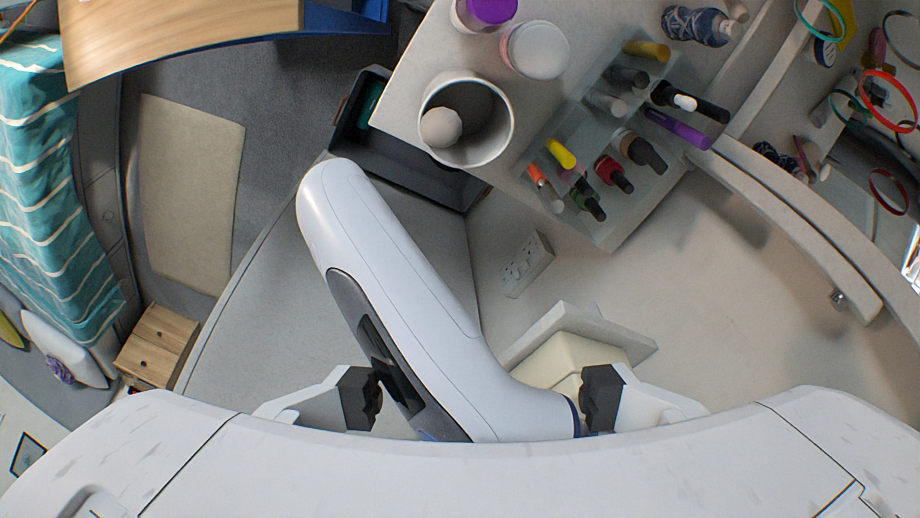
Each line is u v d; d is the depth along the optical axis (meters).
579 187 0.341
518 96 0.332
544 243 0.673
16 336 0.692
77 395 0.974
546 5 0.263
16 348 0.731
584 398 0.097
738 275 0.296
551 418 0.083
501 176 0.398
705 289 0.336
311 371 0.475
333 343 0.537
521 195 0.417
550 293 0.629
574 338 0.315
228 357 0.407
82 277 0.810
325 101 0.978
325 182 0.108
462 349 0.083
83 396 1.005
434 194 1.100
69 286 0.719
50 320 0.763
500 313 0.765
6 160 0.306
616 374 0.090
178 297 1.545
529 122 0.353
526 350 0.336
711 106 0.238
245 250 1.360
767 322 0.243
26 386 0.689
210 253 1.342
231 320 0.451
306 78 0.916
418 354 0.082
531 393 0.087
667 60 0.232
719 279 0.321
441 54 0.299
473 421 0.076
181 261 1.360
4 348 0.638
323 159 0.968
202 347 0.391
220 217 1.220
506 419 0.078
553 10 0.266
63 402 0.867
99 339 0.973
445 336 0.084
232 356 0.412
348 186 0.109
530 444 0.054
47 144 0.428
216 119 0.944
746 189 0.258
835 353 0.156
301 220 0.116
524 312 0.682
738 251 0.304
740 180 0.267
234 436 0.051
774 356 0.222
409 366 0.082
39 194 0.455
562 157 0.315
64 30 0.137
